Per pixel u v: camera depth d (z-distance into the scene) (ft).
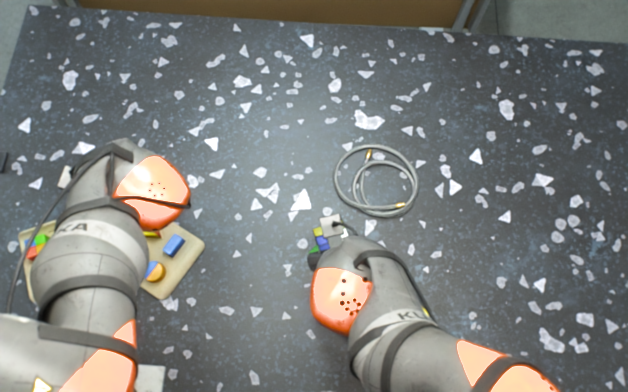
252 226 4.605
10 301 2.270
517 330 4.332
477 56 5.186
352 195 4.679
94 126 4.909
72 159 4.799
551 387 1.907
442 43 5.232
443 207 4.674
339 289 2.884
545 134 4.915
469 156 4.836
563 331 4.332
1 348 1.754
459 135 4.905
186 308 4.371
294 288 4.431
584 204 4.693
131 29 5.260
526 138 4.900
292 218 4.631
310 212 4.650
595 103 5.025
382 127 4.926
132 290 2.284
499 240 4.580
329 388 4.176
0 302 4.376
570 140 4.896
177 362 4.232
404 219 4.636
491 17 8.161
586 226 4.626
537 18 8.161
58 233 2.352
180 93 5.029
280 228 4.601
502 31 8.079
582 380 4.209
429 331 2.347
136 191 2.781
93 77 5.079
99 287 2.154
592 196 4.718
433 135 4.903
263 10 6.472
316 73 5.111
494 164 4.812
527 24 8.124
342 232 3.527
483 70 5.135
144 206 2.782
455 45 5.226
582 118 4.972
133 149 2.884
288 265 4.495
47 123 4.916
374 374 2.356
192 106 4.984
